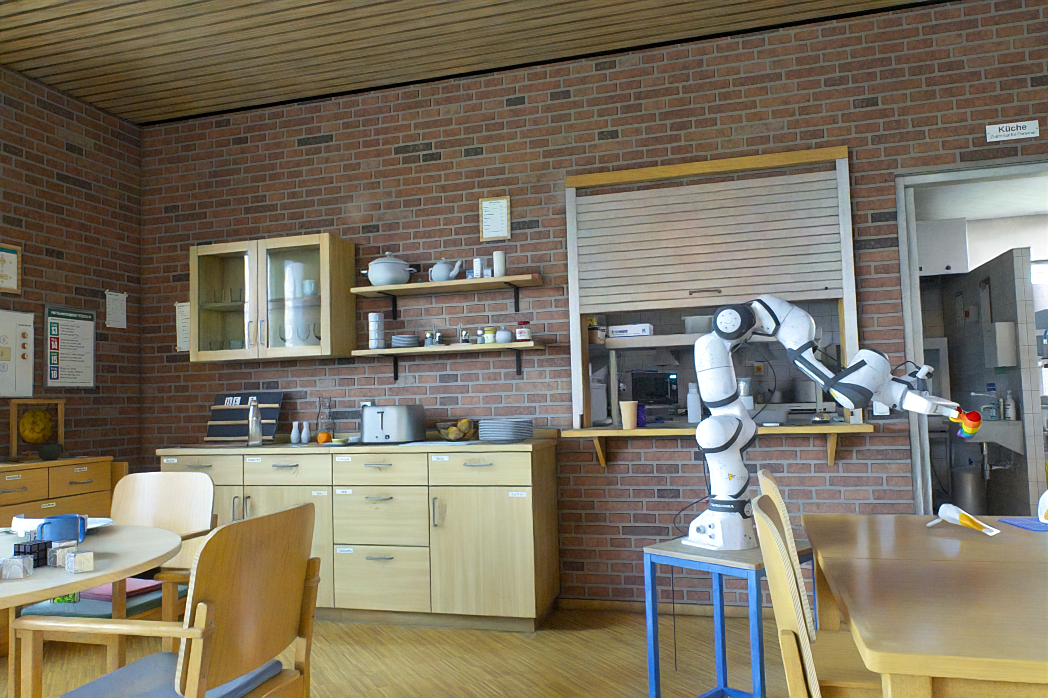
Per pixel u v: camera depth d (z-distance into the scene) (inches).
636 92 155.36
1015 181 220.67
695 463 148.64
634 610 150.09
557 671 118.69
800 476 143.20
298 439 169.50
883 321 140.45
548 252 158.96
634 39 151.16
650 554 88.30
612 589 151.68
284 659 128.17
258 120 180.06
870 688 63.39
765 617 143.34
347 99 173.90
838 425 133.95
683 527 148.50
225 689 63.37
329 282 159.82
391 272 158.95
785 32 147.97
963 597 48.79
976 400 236.88
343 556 147.50
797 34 147.18
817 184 143.70
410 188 168.27
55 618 59.70
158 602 95.19
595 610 152.21
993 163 136.88
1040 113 135.21
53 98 165.03
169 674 67.37
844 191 141.95
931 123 139.86
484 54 156.03
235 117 182.04
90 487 150.15
